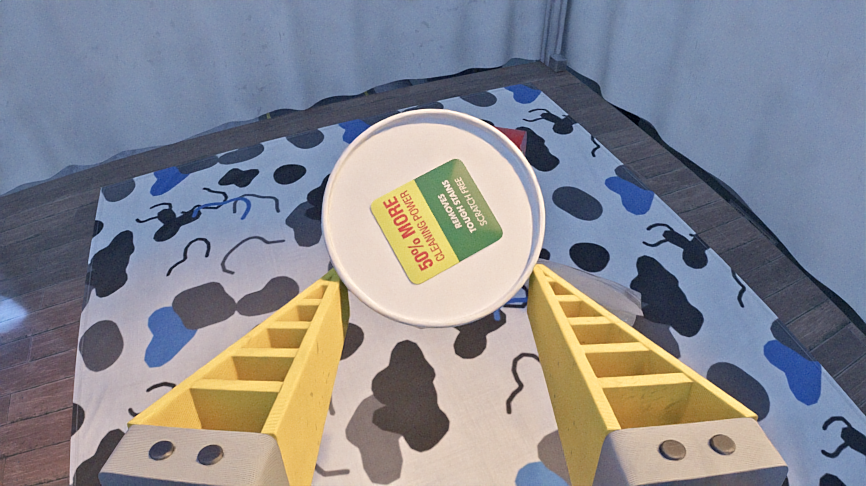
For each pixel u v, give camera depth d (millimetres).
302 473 96
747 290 583
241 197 742
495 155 150
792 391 480
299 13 810
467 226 145
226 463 75
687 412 93
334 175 144
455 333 559
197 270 638
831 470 412
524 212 147
